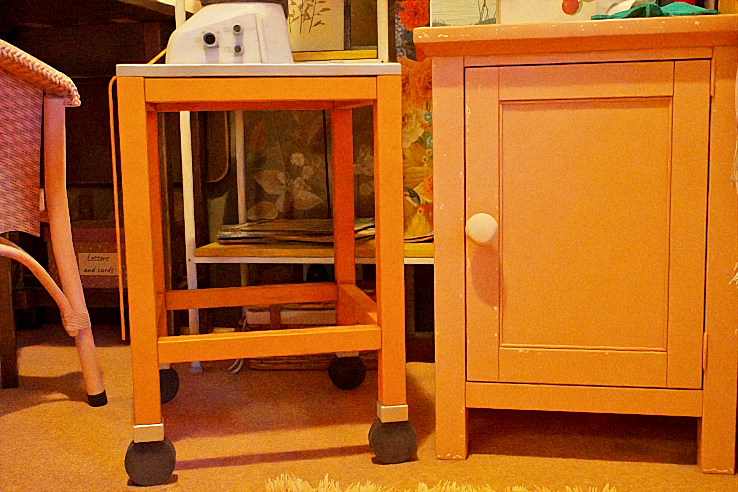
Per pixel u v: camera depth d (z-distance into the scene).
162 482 1.262
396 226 1.266
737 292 1.217
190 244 1.815
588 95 1.223
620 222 1.243
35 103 1.463
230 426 1.501
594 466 1.290
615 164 1.235
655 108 1.215
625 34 1.178
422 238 1.863
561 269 1.267
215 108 1.587
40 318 2.324
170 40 1.354
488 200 1.268
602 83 1.218
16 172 1.464
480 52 1.234
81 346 1.598
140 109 1.180
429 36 1.228
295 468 1.305
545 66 1.230
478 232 1.239
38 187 1.525
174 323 1.995
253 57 1.345
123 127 1.179
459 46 1.234
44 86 1.448
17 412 1.602
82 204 2.316
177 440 1.437
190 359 1.234
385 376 1.290
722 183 1.203
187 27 1.341
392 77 1.240
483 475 1.264
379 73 1.236
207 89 1.196
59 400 1.672
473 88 1.253
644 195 1.233
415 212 1.908
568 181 1.250
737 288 1.216
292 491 1.125
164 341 1.226
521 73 1.237
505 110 1.255
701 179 1.208
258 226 1.942
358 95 1.236
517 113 1.252
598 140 1.235
